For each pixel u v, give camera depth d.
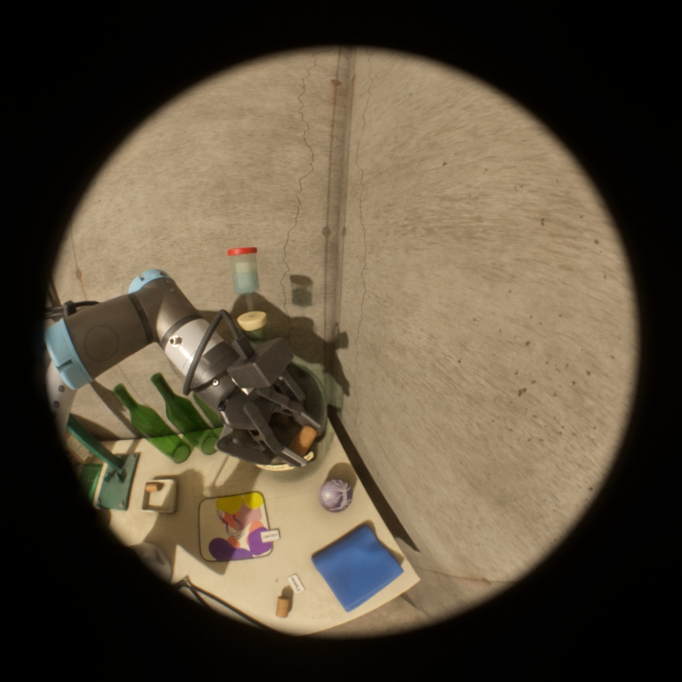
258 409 0.161
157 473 0.251
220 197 0.208
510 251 0.087
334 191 0.290
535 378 0.084
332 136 0.215
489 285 0.111
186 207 0.187
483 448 0.127
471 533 0.117
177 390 0.340
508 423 0.104
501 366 0.112
